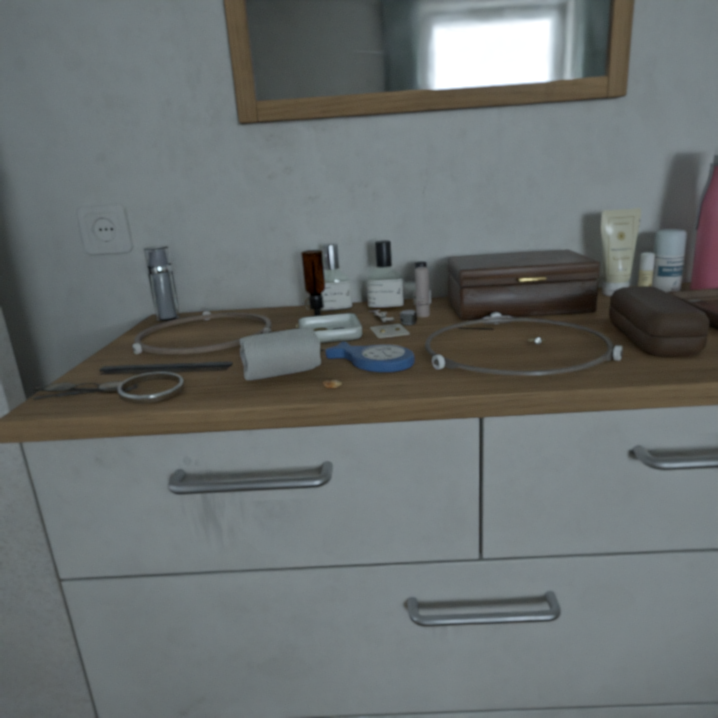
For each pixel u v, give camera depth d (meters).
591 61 0.857
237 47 0.846
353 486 0.613
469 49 0.853
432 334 0.736
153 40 0.863
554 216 0.942
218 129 0.903
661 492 0.612
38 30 0.861
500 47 0.852
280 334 0.626
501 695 0.707
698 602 0.659
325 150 0.912
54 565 0.882
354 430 0.592
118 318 1.004
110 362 0.742
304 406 0.566
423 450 0.598
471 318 0.824
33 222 0.952
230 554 0.643
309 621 0.672
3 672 0.956
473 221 0.945
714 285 0.843
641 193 0.929
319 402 0.570
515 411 0.566
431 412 0.567
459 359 0.667
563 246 0.958
